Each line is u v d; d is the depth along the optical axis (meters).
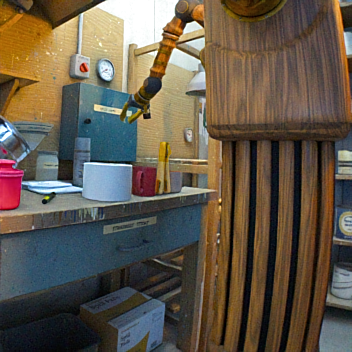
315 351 0.406
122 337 0.970
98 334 1.026
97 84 1.548
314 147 0.438
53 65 1.372
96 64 1.548
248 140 0.501
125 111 1.193
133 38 1.800
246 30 0.494
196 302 1.088
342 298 1.449
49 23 1.369
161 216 0.944
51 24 1.376
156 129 1.848
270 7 0.457
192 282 1.102
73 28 1.462
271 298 0.457
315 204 0.426
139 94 1.125
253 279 0.463
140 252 0.868
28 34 1.292
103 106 1.373
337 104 0.391
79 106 1.280
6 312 1.165
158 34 1.977
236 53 0.496
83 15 1.511
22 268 0.616
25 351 0.948
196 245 1.113
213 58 0.515
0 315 1.146
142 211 0.850
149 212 0.905
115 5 1.712
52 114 1.354
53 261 0.668
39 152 1.165
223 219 0.526
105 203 0.781
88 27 1.529
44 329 1.006
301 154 0.451
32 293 0.645
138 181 0.911
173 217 0.988
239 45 0.499
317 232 0.444
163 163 1.006
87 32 1.522
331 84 0.398
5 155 0.755
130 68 1.721
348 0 1.825
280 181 0.461
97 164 0.841
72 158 1.273
